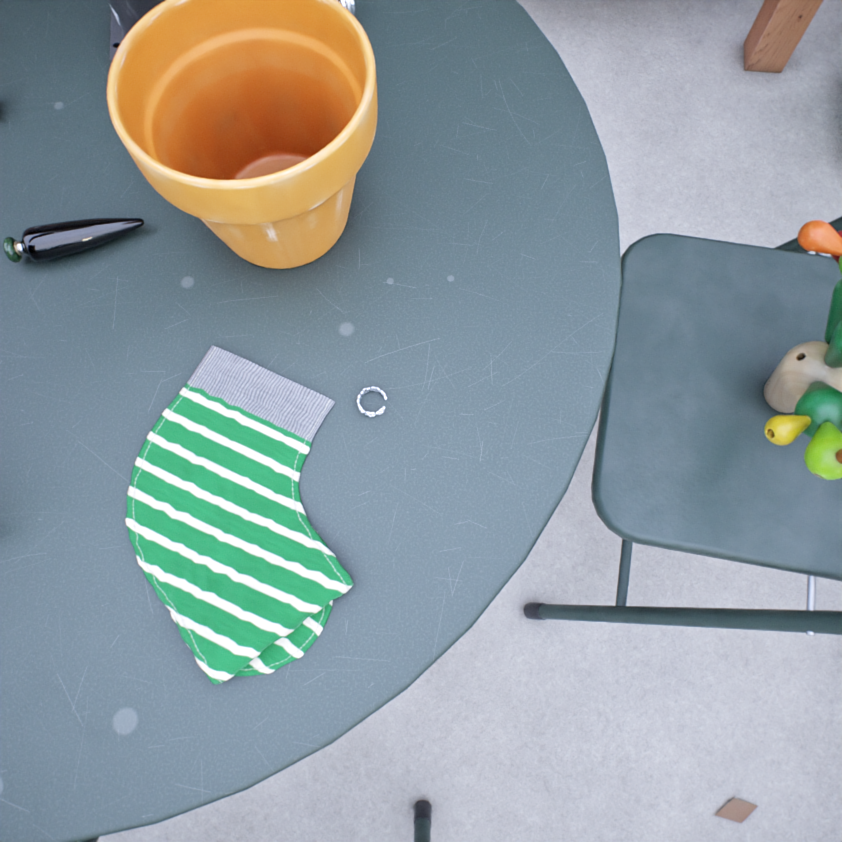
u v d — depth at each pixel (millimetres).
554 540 1151
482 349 478
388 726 1071
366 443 460
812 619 697
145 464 458
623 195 1353
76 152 541
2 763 407
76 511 452
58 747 408
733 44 1459
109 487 456
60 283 505
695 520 715
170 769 403
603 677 1083
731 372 764
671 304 792
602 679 1082
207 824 1038
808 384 675
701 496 723
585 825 1021
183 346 486
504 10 571
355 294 495
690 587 1120
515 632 1108
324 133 491
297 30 440
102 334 491
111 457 463
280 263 489
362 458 457
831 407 612
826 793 1023
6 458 465
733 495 722
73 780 403
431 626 422
